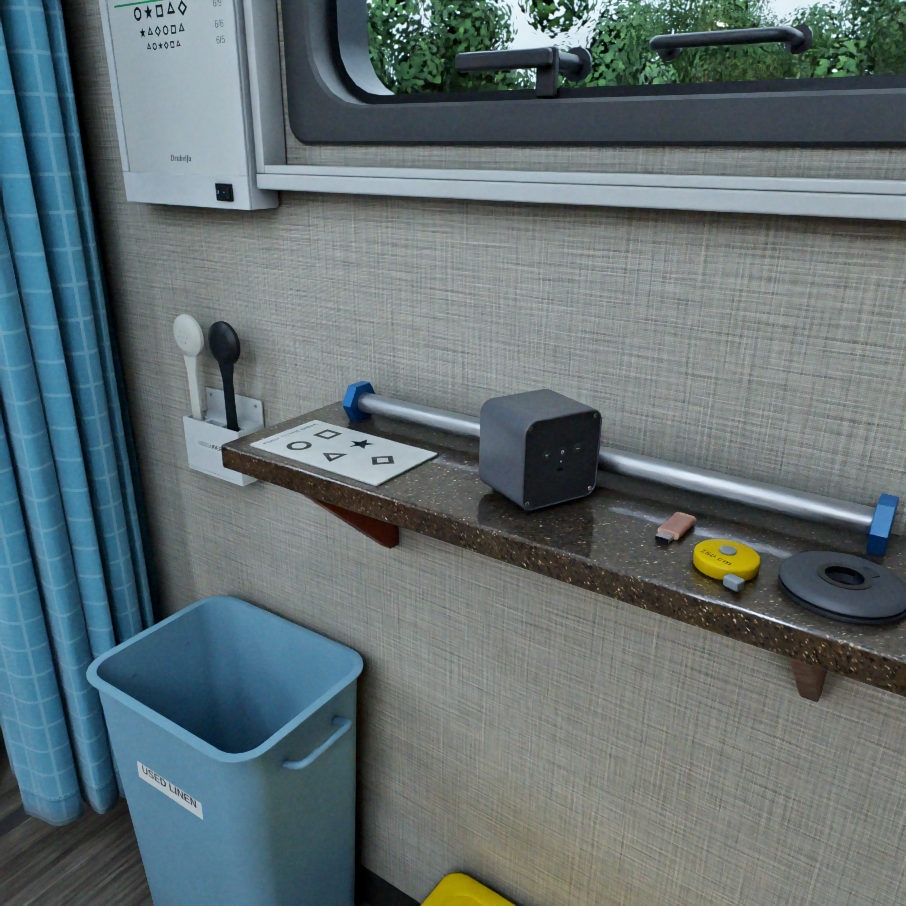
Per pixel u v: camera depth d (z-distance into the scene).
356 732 1.254
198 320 1.168
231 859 1.051
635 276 0.759
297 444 0.879
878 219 0.628
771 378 0.714
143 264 1.204
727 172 0.683
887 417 0.668
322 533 1.152
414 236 0.895
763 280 0.693
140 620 1.338
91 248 1.138
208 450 1.162
